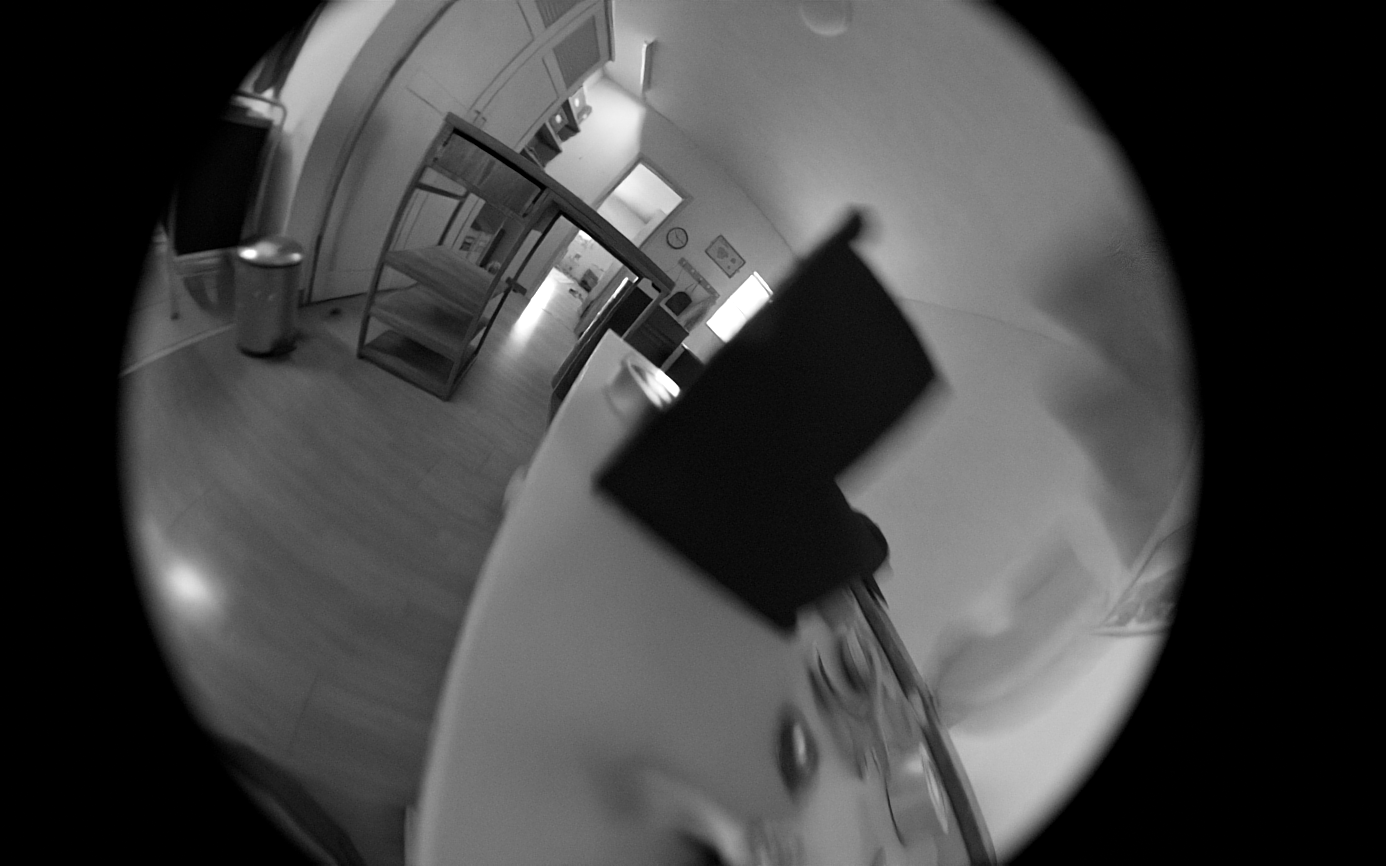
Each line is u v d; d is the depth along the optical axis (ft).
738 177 6.593
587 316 9.362
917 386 0.341
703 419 0.443
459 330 2.995
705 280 9.006
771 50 1.669
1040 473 1.539
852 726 0.375
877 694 0.381
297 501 0.946
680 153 6.331
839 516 0.452
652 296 9.248
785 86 2.353
